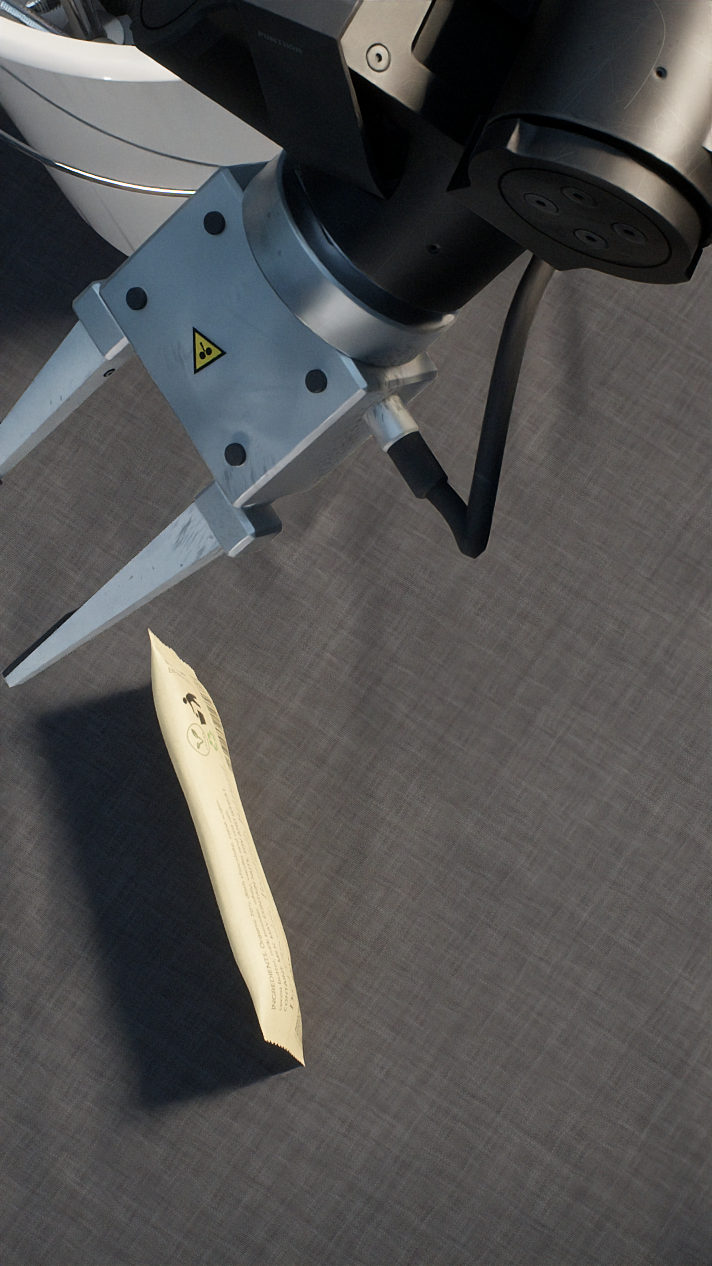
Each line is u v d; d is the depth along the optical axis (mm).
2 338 1363
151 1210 1250
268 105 805
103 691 1313
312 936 1274
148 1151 1257
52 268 1369
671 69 744
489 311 1340
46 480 1342
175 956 1278
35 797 1304
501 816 1278
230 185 868
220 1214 1247
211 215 870
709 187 750
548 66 752
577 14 754
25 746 1310
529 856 1272
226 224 870
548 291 1339
